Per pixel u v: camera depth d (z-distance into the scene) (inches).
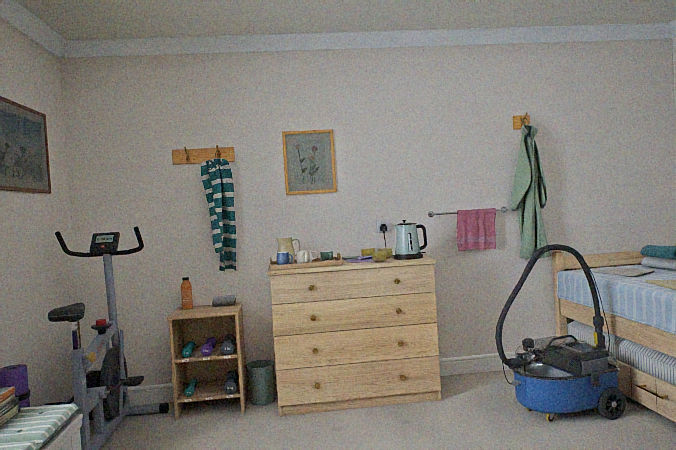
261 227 140.17
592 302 129.78
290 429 116.21
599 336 118.83
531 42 146.37
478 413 118.58
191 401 126.20
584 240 149.38
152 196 137.19
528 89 146.90
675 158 151.71
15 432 73.99
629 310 115.17
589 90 148.71
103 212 136.03
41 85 123.00
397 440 107.56
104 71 135.42
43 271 117.94
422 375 126.00
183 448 109.98
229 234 137.85
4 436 72.51
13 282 104.66
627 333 117.29
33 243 114.07
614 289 120.31
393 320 125.04
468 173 145.61
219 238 134.19
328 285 123.33
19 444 69.57
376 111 142.71
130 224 136.76
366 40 140.84
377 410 123.92
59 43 130.24
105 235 122.25
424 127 144.13
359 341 124.31
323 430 114.62
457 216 143.42
